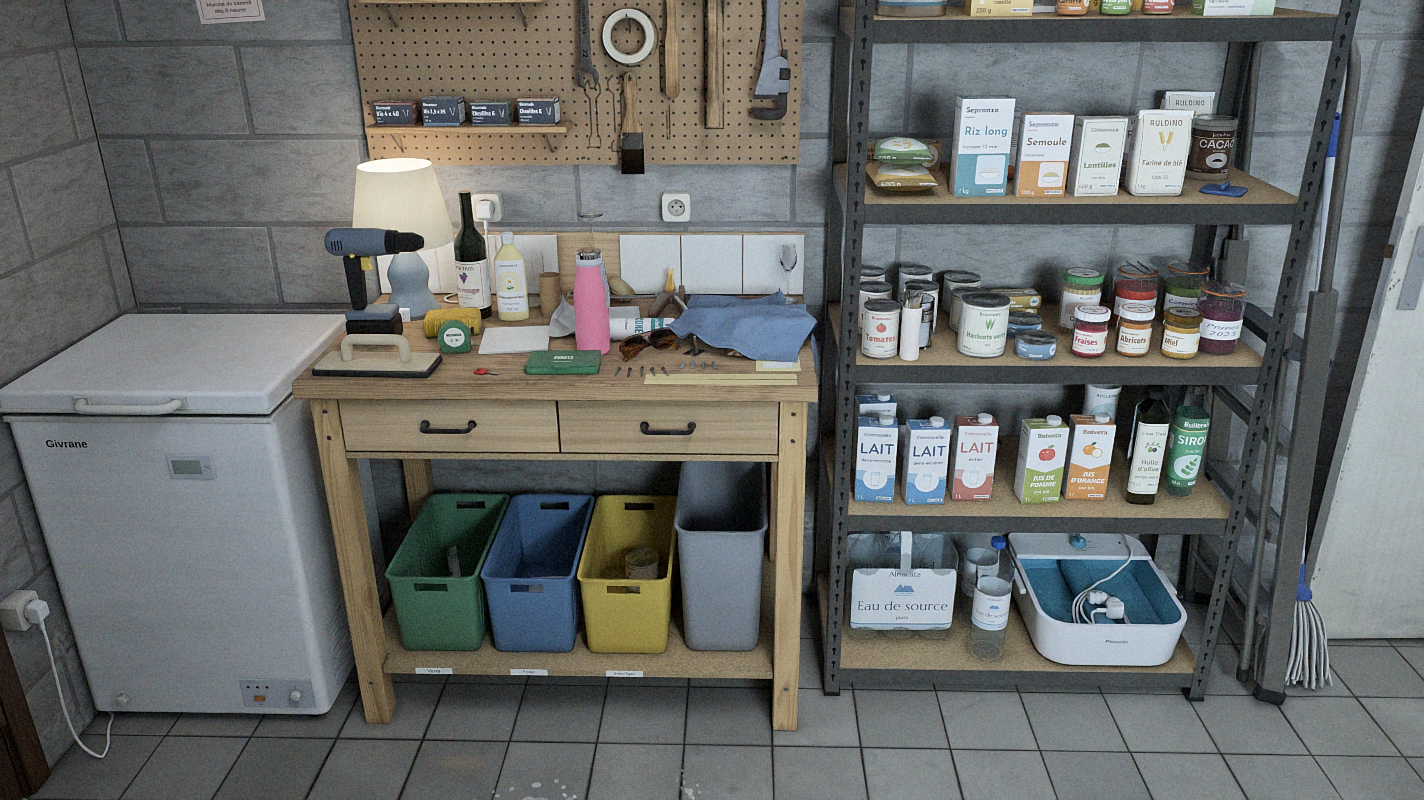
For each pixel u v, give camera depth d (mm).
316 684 2391
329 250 2187
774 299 2410
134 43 2382
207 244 2565
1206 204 2023
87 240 2436
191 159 2483
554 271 2538
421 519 2597
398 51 2340
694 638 2409
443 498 2692
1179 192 2070
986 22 1905
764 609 2575
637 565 2602
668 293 2441
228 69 2397
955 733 2396
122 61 2398
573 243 2516
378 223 2262
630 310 2447
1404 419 2446
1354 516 2550
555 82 2356
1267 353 2137
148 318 2517
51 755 2317
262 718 2465
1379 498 2530
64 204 2350
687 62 2329
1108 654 2457
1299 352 2149
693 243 2499
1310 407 2170
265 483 2183
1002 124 2036
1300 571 2492
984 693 2523
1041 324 2309
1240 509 2282
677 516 2342
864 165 2012
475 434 2130
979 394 2656
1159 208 2029
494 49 2332
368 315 2232
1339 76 1919
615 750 2355
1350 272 2498
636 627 2382
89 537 2250
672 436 2117
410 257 2372
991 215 2046
